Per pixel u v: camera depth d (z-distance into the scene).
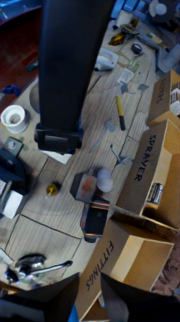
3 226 0.251
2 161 0.247
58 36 0.060
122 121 0.354
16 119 0.296
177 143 0.339
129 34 0.446
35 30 0.949
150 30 0.632
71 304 0.057
